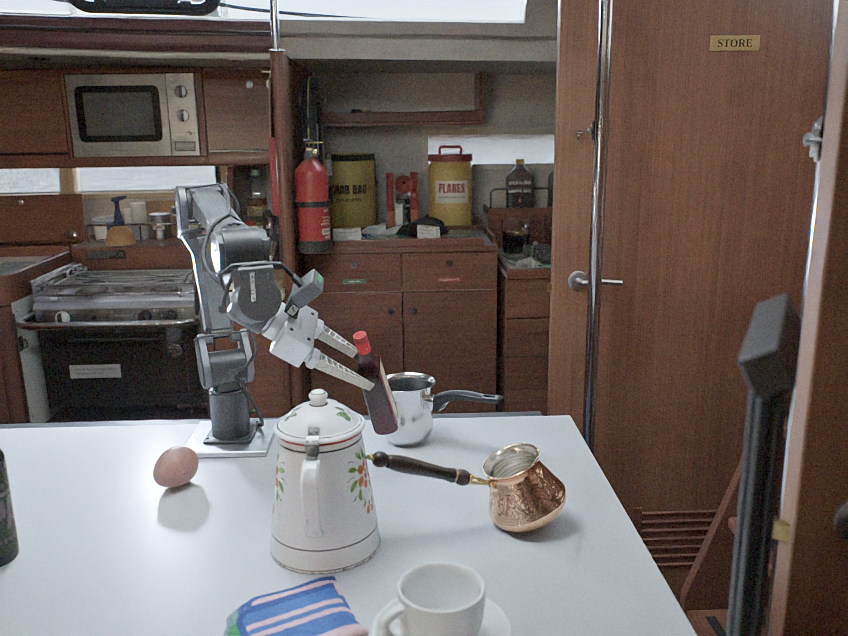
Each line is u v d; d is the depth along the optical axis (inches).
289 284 100.88
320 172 100.20
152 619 34.01
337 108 131.99
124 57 103.94
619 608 34.33
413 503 44.05
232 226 43.83
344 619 33.13
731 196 74.11
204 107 118.99
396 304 112.42
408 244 109.87
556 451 50.71
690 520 82.27
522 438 52.85
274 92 95.02
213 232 42.66
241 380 51.52
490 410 117.08
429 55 103.16
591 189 73.39
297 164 108.03
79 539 40.69
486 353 114.83
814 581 30.72
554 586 36.02
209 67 118.81
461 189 125.21
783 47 70.91
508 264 115.20
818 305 27.99
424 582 32.69
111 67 119.19
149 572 37.59
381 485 46.28
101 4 97.76
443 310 112.93
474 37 102.92
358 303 112.15
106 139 119.53
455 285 112.09
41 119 118.33
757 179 73.81
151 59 106.24
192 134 119.83
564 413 78.91
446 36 102.69
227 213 44.99
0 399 102.50
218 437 51.85
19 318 101.93
